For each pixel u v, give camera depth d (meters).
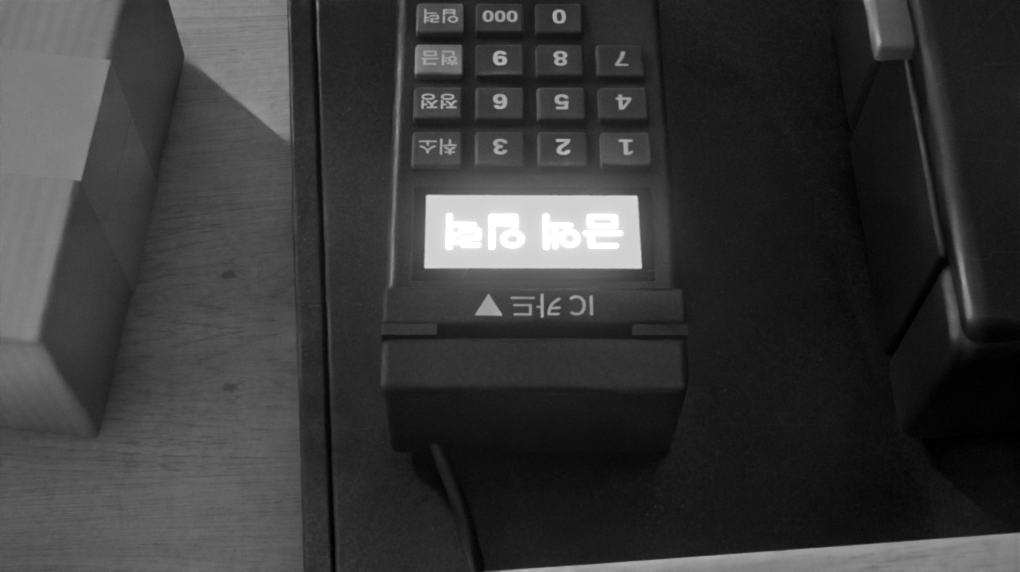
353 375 0.594
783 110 0.635
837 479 0.583
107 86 0.636
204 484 0.682
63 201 0.616
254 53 0.755
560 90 0.591
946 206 0.511
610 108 0.587
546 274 0.551
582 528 0.575
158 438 0.689
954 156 0.512
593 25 0.612
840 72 0.631
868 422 0.590
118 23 0.645
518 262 0.553
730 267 0.611
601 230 0.561
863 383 0.596
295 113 0.632
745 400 0.593
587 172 0.575
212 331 0.706
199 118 0.743
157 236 0.722
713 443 0.587
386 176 0.622
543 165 0.574
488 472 0.582
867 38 0.589
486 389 0.526
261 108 0.745
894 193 0.567
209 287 0.714
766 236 0.616
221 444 0.688
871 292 0.608
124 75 0.659
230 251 0.720
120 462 0.685
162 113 0.723
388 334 0.531
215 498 0.680
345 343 0.598
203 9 0.763
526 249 0.556
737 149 0.629
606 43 0.608
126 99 0.666
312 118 0.631
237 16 0.762
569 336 0.543
